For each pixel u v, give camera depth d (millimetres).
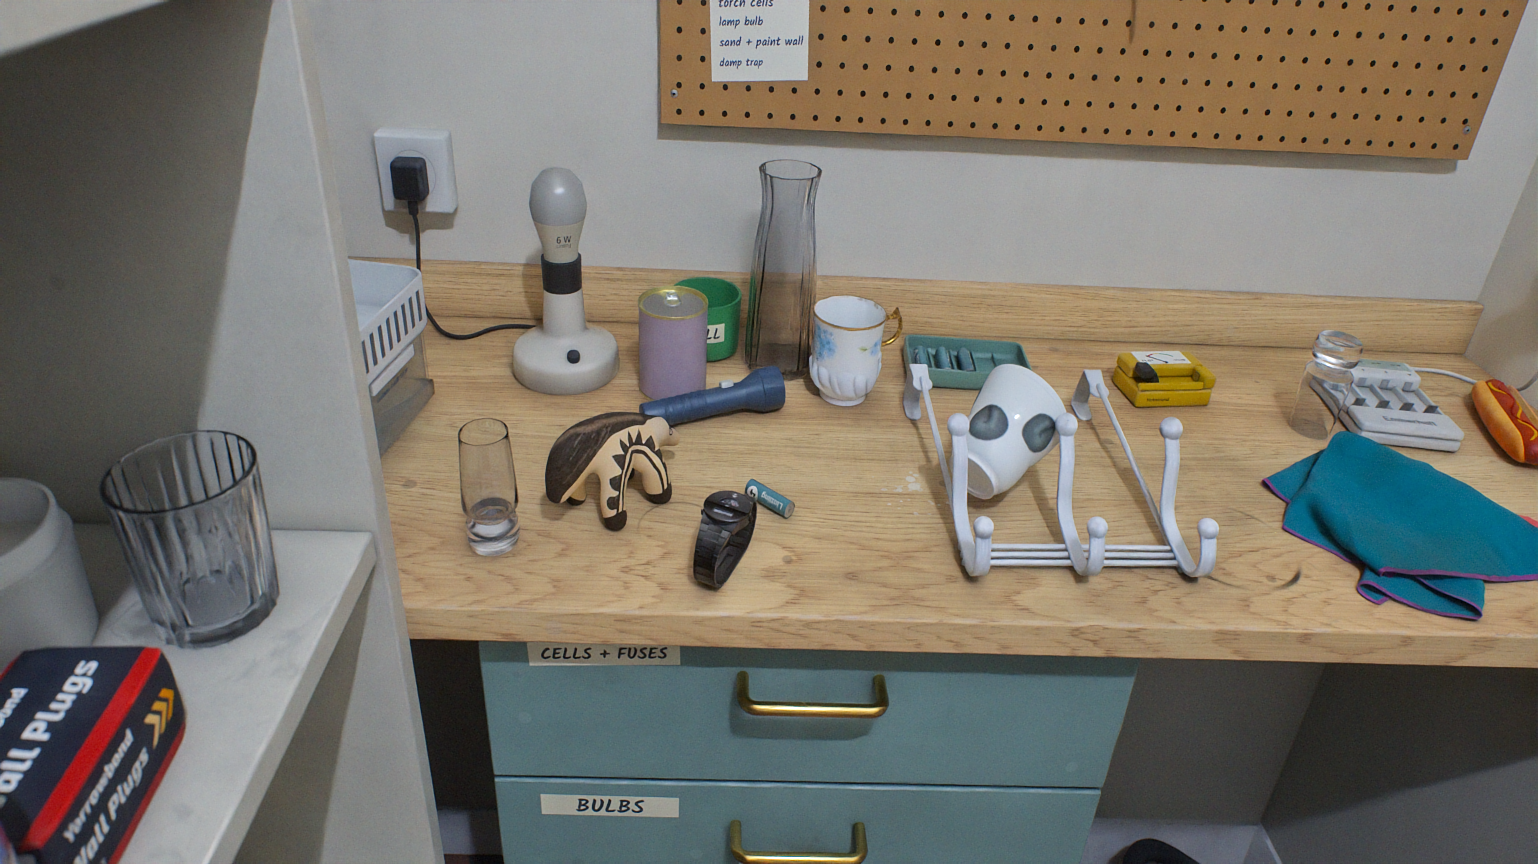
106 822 429
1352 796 1386
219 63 508
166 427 609
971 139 1083
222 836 456
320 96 534
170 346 583
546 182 949
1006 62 1022
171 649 549
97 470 622
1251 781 1570
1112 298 1155
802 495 884
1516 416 1003
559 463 780
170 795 470
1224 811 1602
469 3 1010
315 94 528
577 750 855
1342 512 858
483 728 1491
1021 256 1148
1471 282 1171
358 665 702
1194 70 1029
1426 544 838
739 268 1150
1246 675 1462
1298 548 851
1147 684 1468
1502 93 1067
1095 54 1020
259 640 558
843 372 991
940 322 1166
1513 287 1128
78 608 533
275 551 624
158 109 519
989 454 823
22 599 496
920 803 893
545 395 1011
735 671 815
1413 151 1072
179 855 444
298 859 798
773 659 809
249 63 508
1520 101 1072
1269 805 1589
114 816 435
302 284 566
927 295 1150
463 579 767
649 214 1118
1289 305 1163
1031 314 1163
